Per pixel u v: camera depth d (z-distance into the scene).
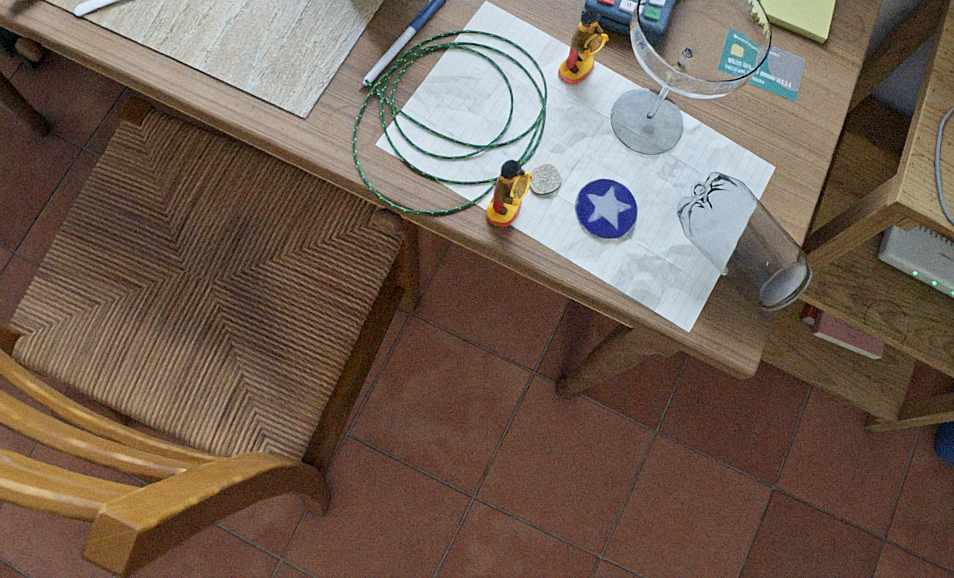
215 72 0.678
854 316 1.012
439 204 0.660
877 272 1.032
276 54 0.687
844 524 1.348
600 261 0.656
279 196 0.953
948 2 0.810
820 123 0.711
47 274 0.909
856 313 1.013
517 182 0.613
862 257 1.036
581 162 0.680
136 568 0.439
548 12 0.721
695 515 1.336
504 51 0.705
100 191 0.940
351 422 1.340
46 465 0.514
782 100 0.714
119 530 0.429
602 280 0.652
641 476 1.349
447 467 1.330
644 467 1.353
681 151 0.690
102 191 0.940
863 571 1.326
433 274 1.425
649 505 1.336
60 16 0.686
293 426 0.882
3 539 1.236
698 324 0.647
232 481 0.598
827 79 0.725
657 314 0.647
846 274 1.027
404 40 0.693
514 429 1.357
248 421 0.876
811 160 0.699
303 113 0.672
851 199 1.060
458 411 1.358
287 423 0.881
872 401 1.291
